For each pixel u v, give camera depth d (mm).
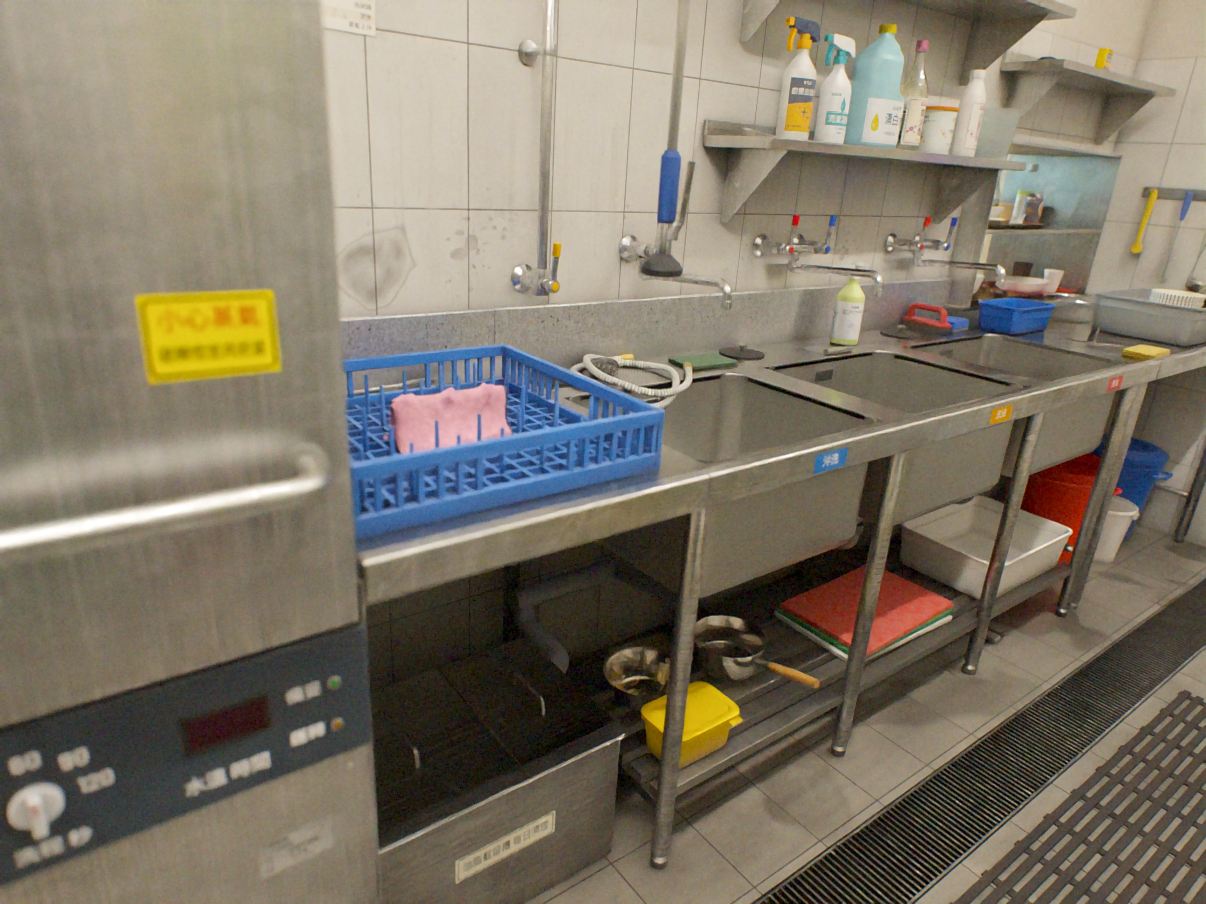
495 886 1390
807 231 2206
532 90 1577
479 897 1373
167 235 656
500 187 1602
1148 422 3218
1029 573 2358
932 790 1793
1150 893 1552
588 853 1527
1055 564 2474
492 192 1595
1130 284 3187
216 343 705
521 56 1534
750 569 1455
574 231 1742
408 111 1444
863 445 1437
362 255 1476
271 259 711
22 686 698
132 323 661
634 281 1889
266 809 913
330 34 1326
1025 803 1772
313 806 952
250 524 776
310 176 708
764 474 1285
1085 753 1940
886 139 2024
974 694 2138
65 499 672
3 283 601
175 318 679
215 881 902
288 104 679
